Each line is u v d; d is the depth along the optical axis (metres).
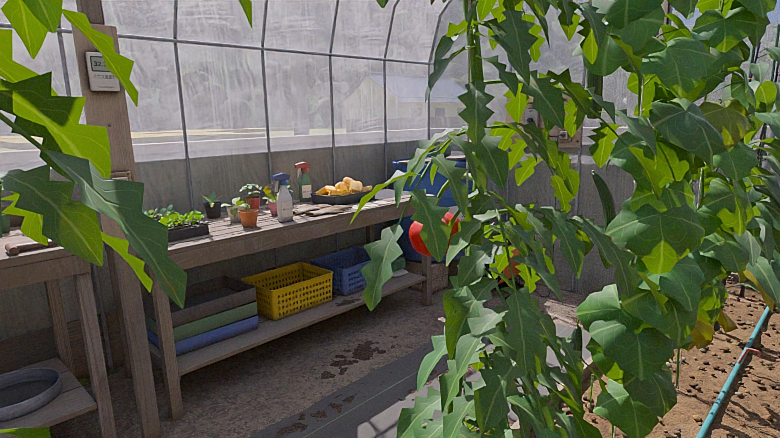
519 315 0.411
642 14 0.839
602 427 1.349
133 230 0.172
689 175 0.956
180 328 2.144
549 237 0.532
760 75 1.620
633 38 0.845
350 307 2.694
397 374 2.350
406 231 3.436
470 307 0.486
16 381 1.967
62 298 2.339
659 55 0.847
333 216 2.501
